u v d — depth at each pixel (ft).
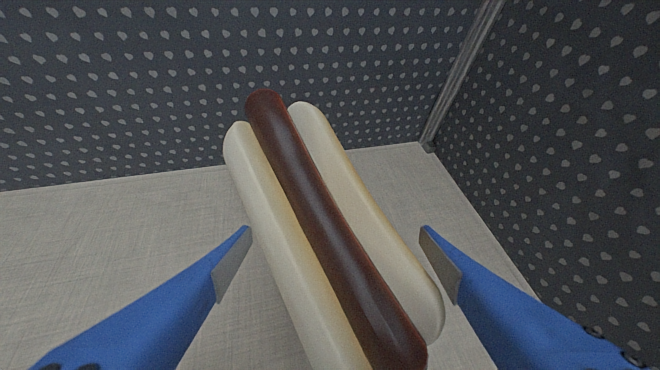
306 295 0.294
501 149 1.085
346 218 0.382
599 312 0.813
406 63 1.149
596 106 0.744
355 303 0.299
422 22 1.016
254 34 0.904
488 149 1.152
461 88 1.261
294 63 1.024
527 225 1.017
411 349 0.267
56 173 1.169
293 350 0.846
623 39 0.667
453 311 0.961
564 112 0.828
